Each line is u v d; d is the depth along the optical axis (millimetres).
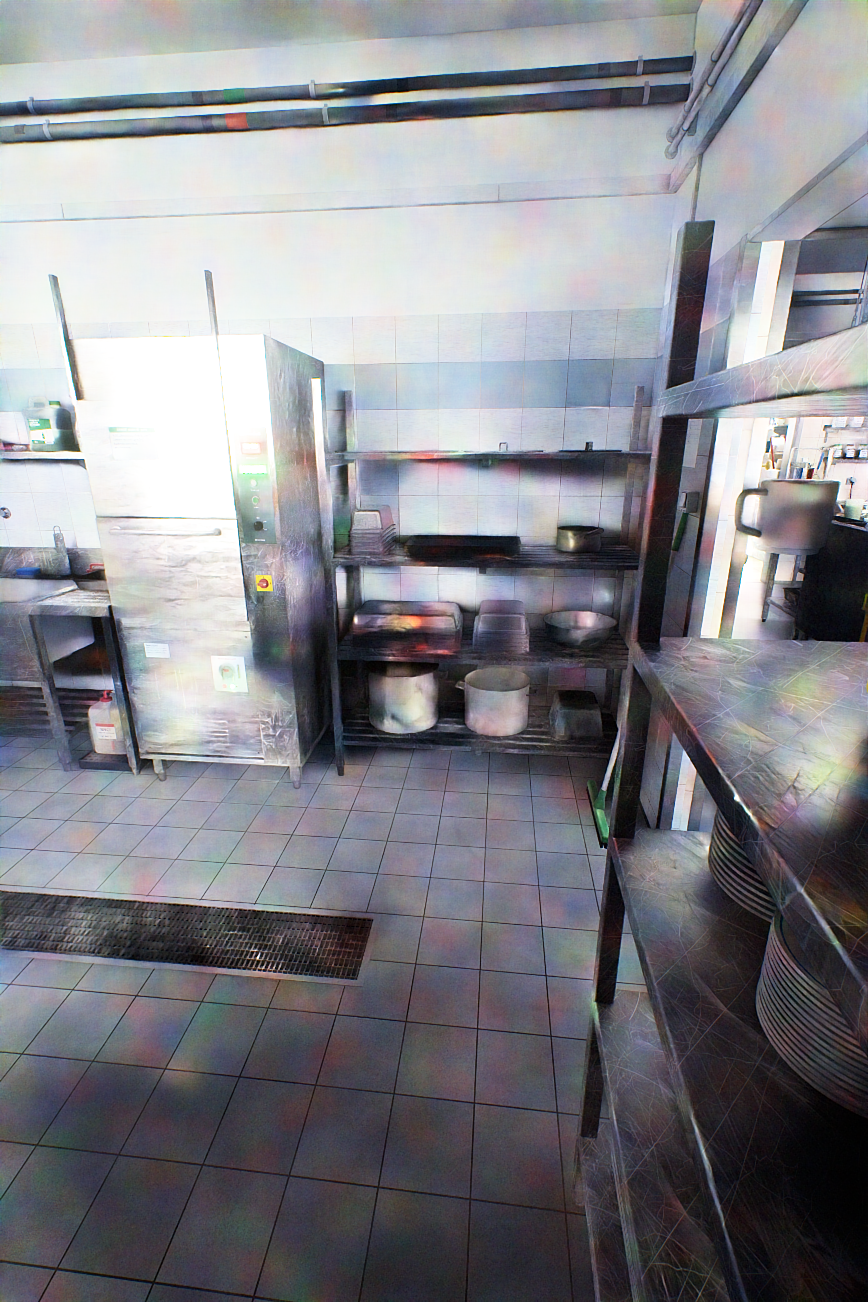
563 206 2632
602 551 2833
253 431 2297
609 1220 1115
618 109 2504
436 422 2974
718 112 1961
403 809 2741
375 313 2850
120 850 2476
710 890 887
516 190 2598
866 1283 478
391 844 2502
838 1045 575
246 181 2734
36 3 2327
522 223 2668
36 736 3015
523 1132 1461
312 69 2574
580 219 2640
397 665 3269
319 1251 1251
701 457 2098
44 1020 1752
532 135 2563
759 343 1860
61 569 3323
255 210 2732
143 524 2473
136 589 2572
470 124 2574
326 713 3165
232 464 2350
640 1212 823
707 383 614
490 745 2892
